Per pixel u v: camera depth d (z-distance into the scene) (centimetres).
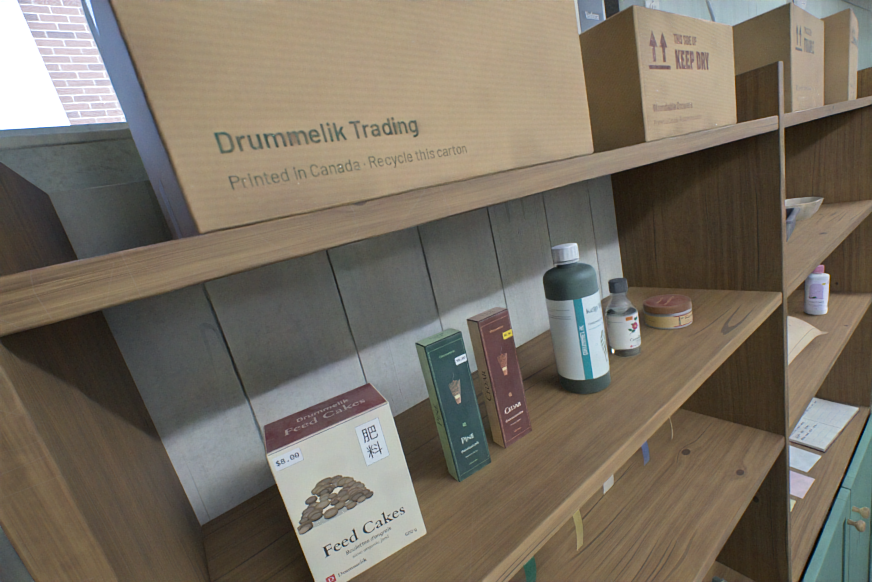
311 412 34.3
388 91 25.7
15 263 20.4
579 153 37.7
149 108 18.9
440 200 25.9
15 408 14.9
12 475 15.0
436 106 28.0
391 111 26.0
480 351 43.1
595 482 38.9
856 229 124.2
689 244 79.3
